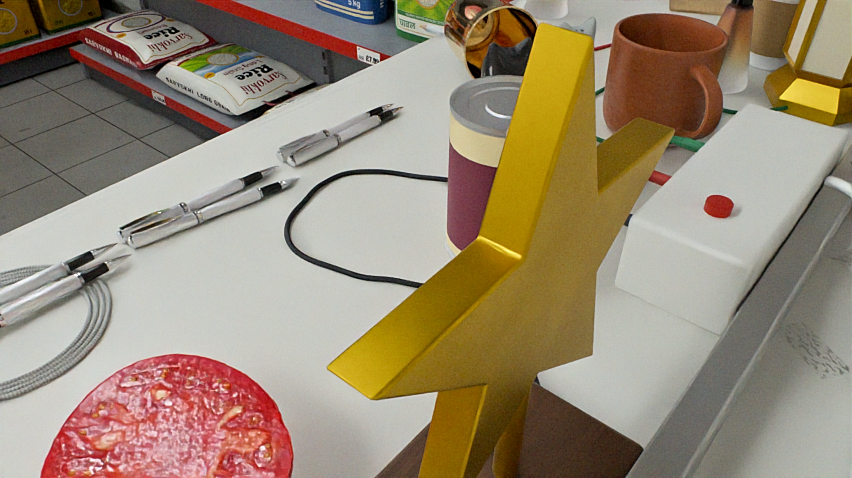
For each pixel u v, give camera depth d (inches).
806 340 16.04
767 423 14.17
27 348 15.76
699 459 12.79
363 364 6.86
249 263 18.18
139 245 18.54
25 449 13.63
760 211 16.21
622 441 12.79
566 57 7.26
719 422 12.96
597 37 30.75
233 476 11.46
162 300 17.04
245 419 12.38
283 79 89.38
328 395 14.70
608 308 16.86
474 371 8.21
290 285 17.50
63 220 19.68
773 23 26.53
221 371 13.27
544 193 7.71
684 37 23.12
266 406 12.61
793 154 18.28
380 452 13.58
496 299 7.83
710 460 13.47
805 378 15.13
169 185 21.13
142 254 18.47
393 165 22.11
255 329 16.26
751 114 20.08
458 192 16.85
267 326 16.33
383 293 17.27
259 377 15.09
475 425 9.08
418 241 18.96
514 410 10.10
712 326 16.00
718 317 15.77
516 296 8.29
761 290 15.36
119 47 96.86
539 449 12.64
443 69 27.99
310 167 21.99
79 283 17.08
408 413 14.33
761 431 14.02
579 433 12.92
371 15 68.77
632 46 21.02
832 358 15.60
